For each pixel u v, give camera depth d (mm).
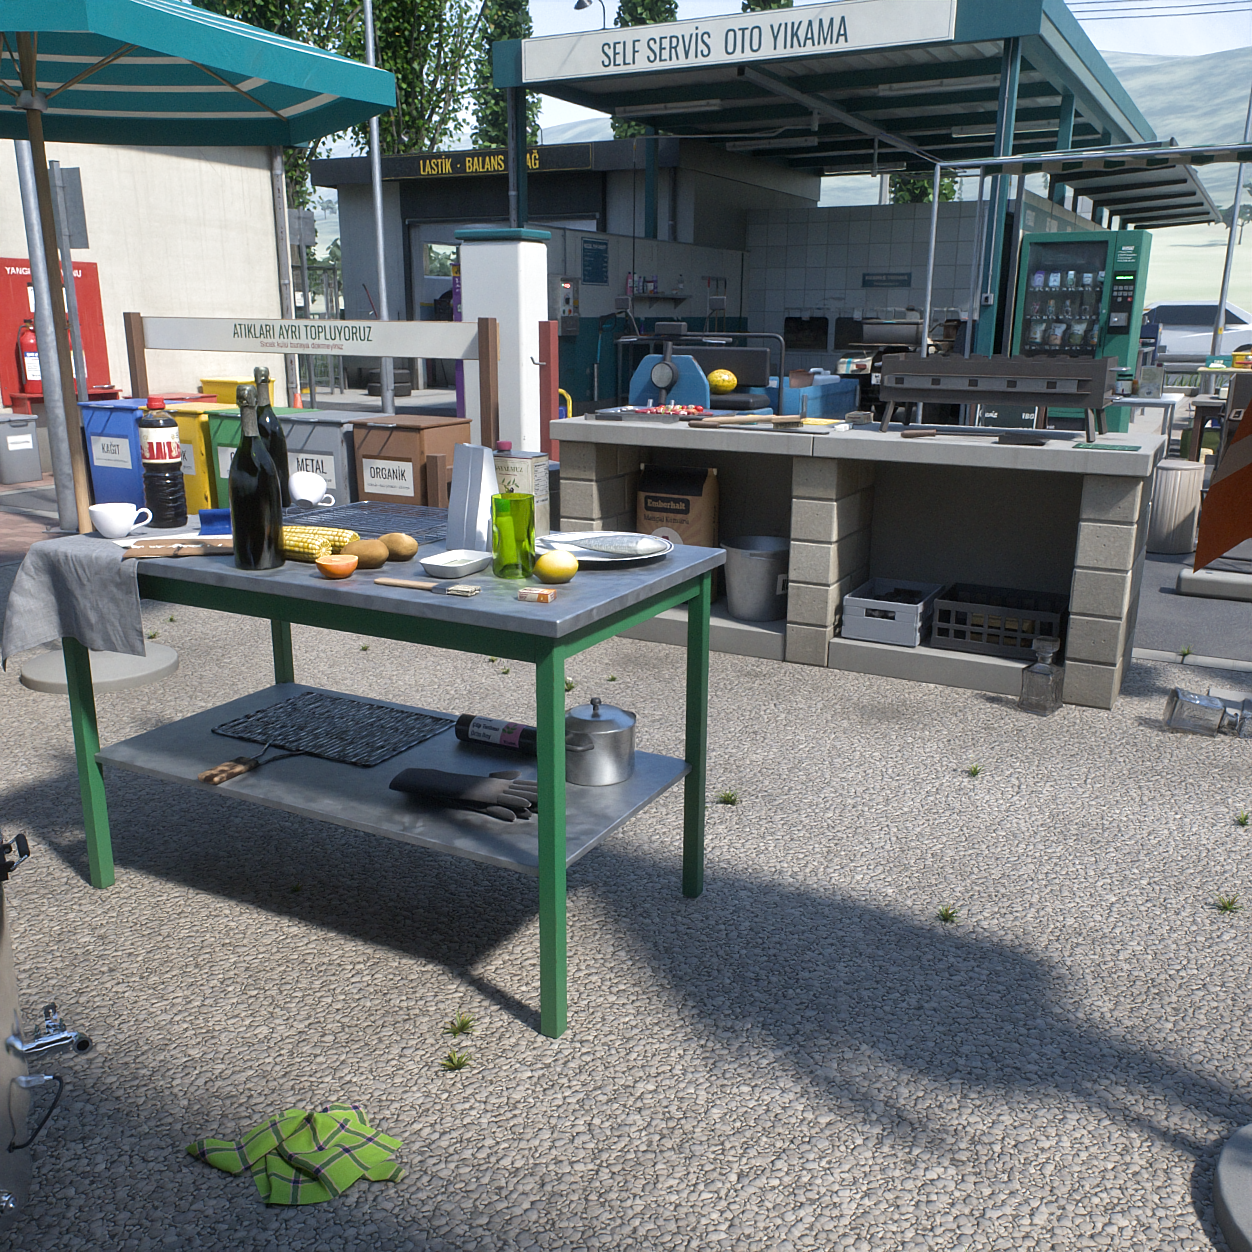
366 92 3426
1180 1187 1671
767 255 16883
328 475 5081
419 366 18026
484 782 2181
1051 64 10690
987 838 2759
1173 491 5946
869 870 2595
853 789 3035
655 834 2765
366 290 17634
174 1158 1711
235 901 2444
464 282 5429
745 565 4220
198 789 3010
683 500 4428
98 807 2453
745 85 12008
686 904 2440
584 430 4259
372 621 1976
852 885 2527
